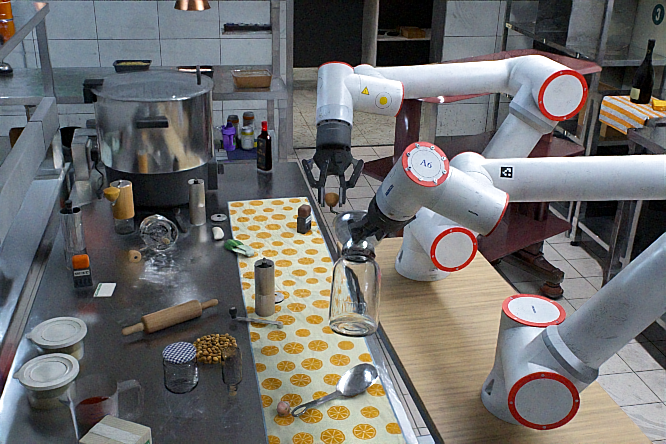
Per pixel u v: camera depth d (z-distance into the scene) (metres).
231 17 5.010
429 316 1.765
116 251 2.046
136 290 1.854
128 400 1.461
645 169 1.230
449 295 1.859
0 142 3.905
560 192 1.256
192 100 2.190
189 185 2.170
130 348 1.623
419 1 7.563
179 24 4.965
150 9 4.892
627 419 1.439
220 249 2.074
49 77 2.410
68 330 1.578
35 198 2.446
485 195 1.179
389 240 2.140
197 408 1.444
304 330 1.705
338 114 1.570
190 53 5.056
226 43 5.074
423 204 1.196
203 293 1.849
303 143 5.734
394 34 7.237
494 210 1.177
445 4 5.245
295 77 7.703
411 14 7.602
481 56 3.312
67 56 4.916
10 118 5.010
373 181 5.029
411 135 2.875
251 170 2.654
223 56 5.106
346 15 7.451
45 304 1.782
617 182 1.236
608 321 1.184
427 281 1.922
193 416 1.422
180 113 2.174
